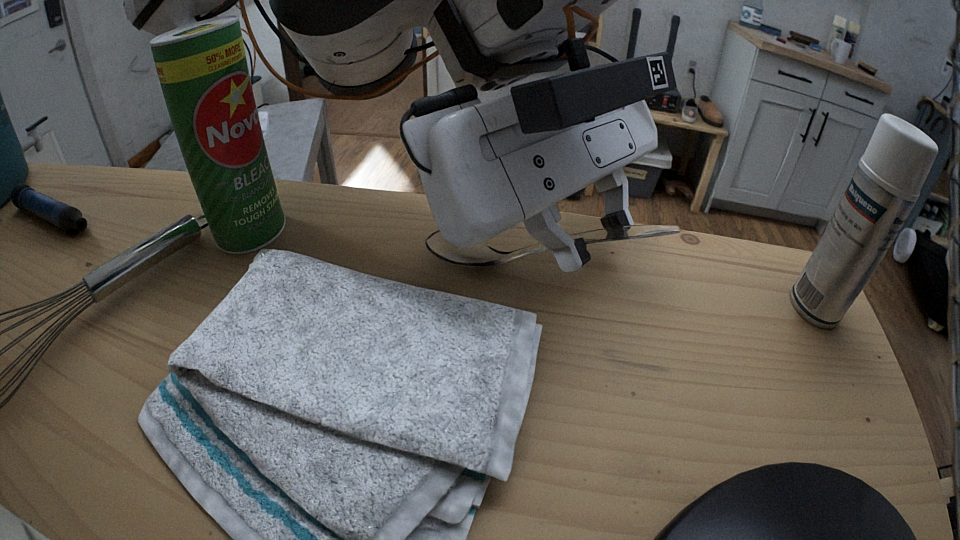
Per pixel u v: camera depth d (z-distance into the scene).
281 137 0.806
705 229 1.823
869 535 0.124
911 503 0.147
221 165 0.271
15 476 0.146
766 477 0.171
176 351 0.197
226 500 0.170
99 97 1.806
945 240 1.672
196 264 0.311
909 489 0.155
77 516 0.144
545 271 0.315
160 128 2.385
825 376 0.233
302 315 0.233
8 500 0.132
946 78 1.357
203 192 0.283
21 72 1.244
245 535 0.159
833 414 0.209
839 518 0.137
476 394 0.202
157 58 0.216
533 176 0.255
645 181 1.925
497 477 0.181
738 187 1.785
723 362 0.249
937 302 1.234
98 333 0.247
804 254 0.335
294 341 0.219
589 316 0.282
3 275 0.283
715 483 0.187
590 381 0.243
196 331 0.212
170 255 0.307
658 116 1.701
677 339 0.265
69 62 1.537
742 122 1.583
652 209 1.930
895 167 0.183
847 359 0.241
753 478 0.172
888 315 1.377
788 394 0.226
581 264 0.277
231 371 0.198
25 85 1.292
